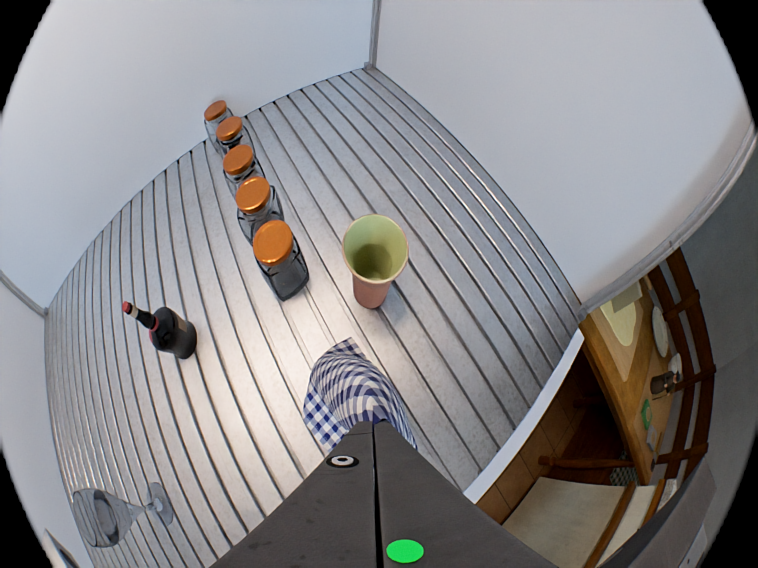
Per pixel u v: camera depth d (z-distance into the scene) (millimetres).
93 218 376
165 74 343
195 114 477
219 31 369
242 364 367
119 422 280
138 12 183
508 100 425
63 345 284
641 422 437
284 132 564
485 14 347
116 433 269
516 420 370
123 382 311
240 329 387
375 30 606
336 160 551
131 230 441
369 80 683
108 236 417
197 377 347
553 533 567
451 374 405
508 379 396
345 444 68
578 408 1165
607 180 310
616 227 326
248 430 336
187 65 372
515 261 485
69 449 194
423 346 407
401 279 446
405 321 419
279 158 529
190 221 452
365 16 567
